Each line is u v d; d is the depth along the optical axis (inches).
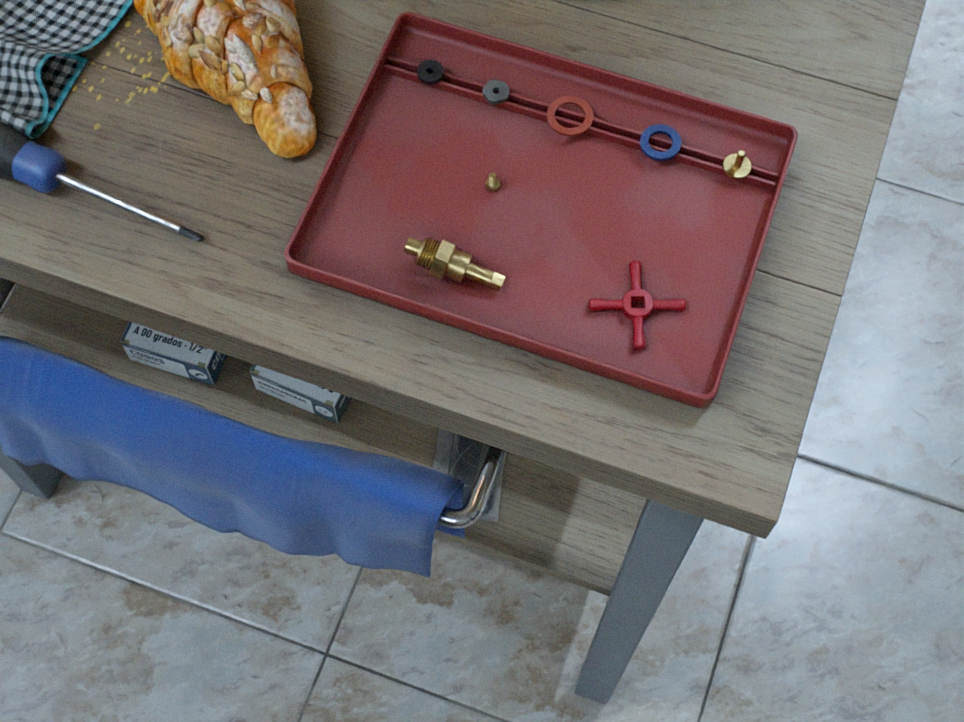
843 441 66.36
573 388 31.14
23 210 33.11
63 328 55.84
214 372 54.26
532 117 34.00
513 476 53.16
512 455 53.52
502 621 62.72
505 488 52.95
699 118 33.98
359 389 31.83
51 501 65.16
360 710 61.07
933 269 70.28
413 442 53.75
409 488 31.73
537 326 31.62
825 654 62.07
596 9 35.60
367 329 31.77
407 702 61.21
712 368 31.16
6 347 33.09
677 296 31.94
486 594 63.25
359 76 34.73
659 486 30.46
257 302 32.07
